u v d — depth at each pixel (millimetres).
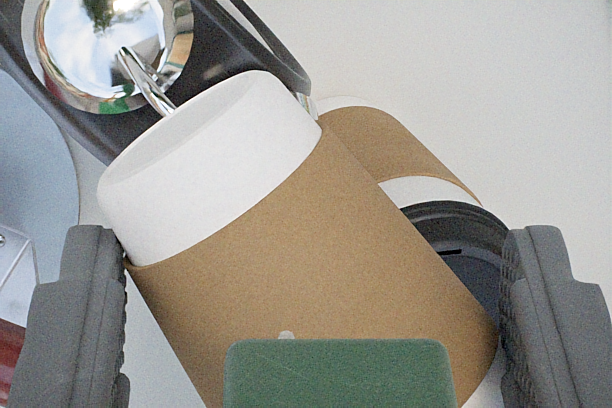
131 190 275
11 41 356
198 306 277
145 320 536
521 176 550
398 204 428
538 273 279
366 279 278
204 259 273
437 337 284
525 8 512
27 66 355
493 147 539
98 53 335
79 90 339
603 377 249
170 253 277
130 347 540
